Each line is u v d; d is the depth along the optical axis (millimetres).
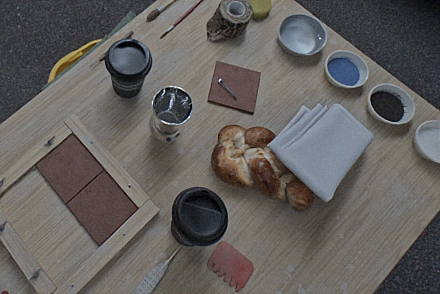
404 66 2023
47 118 1043
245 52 1109
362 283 892
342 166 880
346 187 968
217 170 945
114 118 1040
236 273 896
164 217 946
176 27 1142
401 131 1019
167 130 960
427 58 2039
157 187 972
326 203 955
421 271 1677
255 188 969
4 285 897
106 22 2144
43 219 937
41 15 2166
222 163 938
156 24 1147
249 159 944
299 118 978
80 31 2125
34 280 876
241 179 933
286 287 889
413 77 2000
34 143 1018
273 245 921
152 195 965
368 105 1017
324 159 884
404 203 954
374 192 964
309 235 928
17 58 2068
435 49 2057
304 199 902
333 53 1066
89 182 960
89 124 1035
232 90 1057
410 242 923
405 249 917
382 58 2042
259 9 1129
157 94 933
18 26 2141
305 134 908
